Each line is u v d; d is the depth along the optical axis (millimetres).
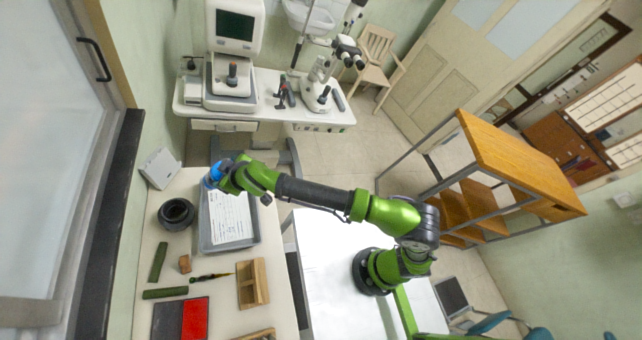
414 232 332
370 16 2235
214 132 1780
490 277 1928
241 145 1800
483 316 1670
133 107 622
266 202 491
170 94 1084
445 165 2701
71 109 388
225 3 688
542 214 1299
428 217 340
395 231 338
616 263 1198
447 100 2202
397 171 2302
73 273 360
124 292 489
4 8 231
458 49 1984
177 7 1232
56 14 327
